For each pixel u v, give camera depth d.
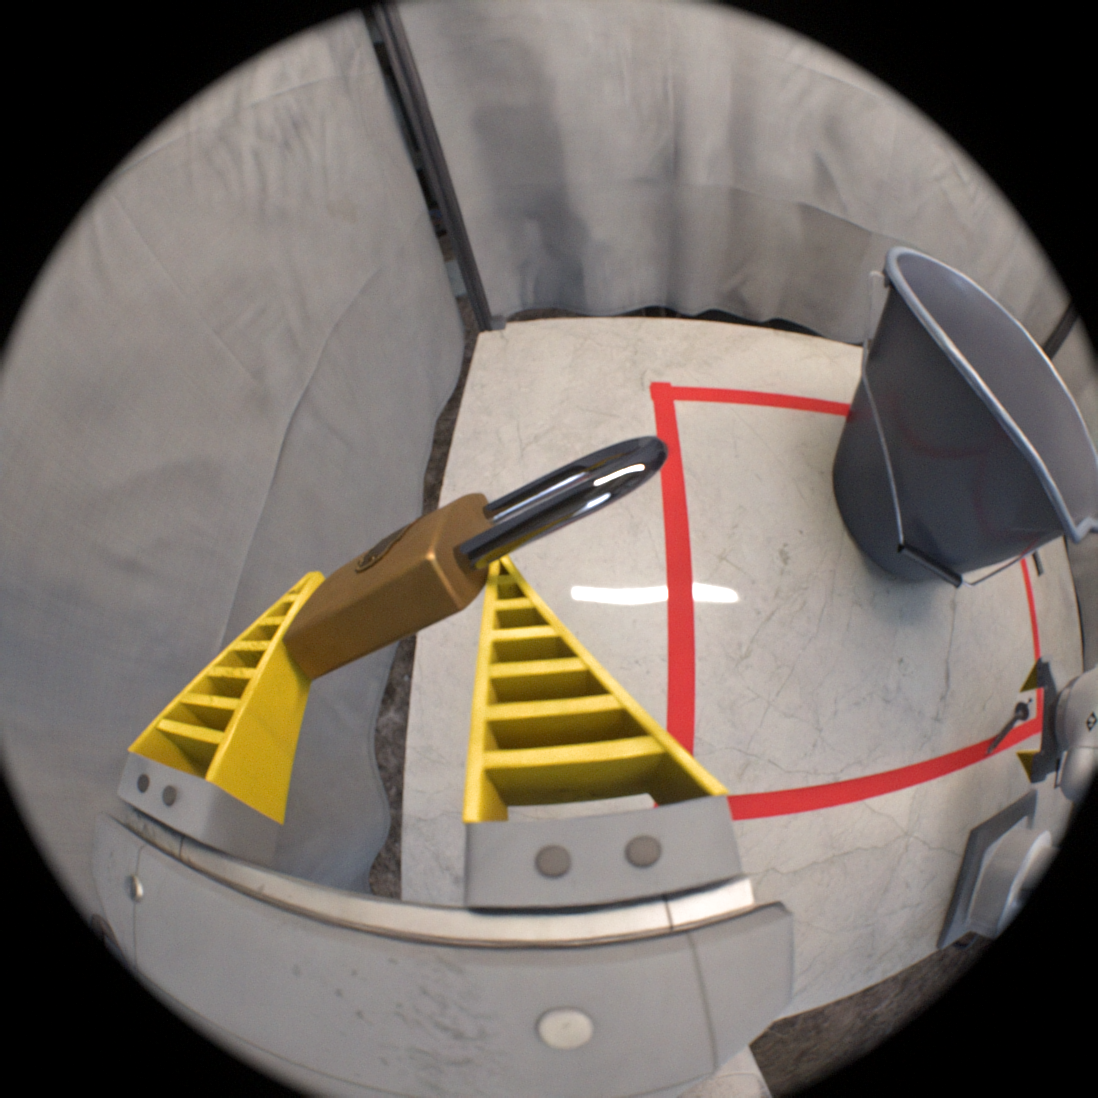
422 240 0.369
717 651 0.357
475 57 0.166
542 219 0.405
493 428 0.481
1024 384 0.174
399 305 0.351
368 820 0.298
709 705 0.340
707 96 0.194
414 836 0.325
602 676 0.065
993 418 0.124
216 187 0.099
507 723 0.061
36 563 0.059
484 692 0.064
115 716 0.103
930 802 0.248
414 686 0.381
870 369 0.252
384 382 0.360
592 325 0.534
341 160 0.184
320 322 0.249
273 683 0.073
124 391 0.095
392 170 0.264
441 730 0.363
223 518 0.174
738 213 0.353
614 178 0.334
